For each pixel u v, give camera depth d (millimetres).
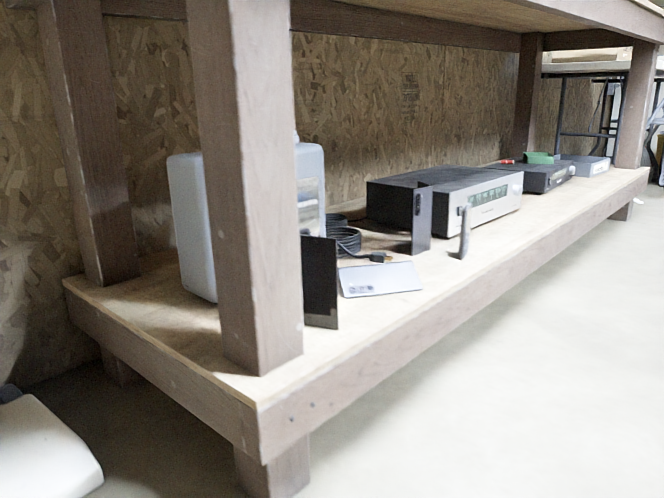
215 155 613
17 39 938
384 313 858
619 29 1497
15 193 990
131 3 1017
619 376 1085
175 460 873
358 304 897
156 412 1008
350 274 956
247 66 556
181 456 882
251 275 627
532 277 1664
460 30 1987
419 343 916
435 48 2002
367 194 1405
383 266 977
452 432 926
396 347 856
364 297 926
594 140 3954
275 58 583
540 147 3090
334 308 790
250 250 616
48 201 1040
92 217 961
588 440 892
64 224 1074
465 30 2016
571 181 1981
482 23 2019
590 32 2269
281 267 661
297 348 719
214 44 559
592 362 1144
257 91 574
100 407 1027
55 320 1100
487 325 1339
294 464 770
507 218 1450
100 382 1118
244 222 606
